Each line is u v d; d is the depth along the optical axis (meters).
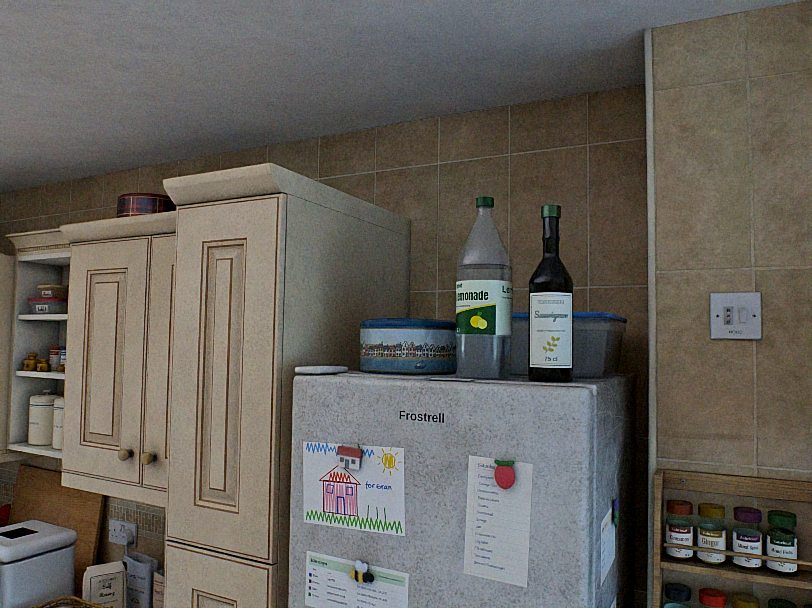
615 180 1.510
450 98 1.611
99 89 1.573
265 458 1.220
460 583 0.991
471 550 0.986
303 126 1.840
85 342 1.880
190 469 1.310
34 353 2.285
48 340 2.391
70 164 2.264
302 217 1.303
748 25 1.141
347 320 1.455
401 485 1.049
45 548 1.885
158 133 1.914
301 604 1.128
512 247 1.620
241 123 1.820
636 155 1.491
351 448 1.087
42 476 2.428
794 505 1.063
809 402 1.063
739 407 1.113
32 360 2.265
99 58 1.395
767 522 1.081
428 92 1.574
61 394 2.405
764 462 1.089
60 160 2.213
